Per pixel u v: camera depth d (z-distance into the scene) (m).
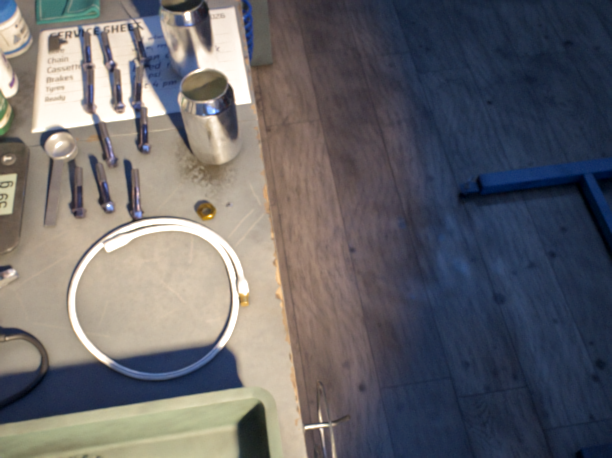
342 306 1.738
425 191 1.950
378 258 1.820
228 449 0.606
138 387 0.644
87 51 0.890
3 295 0.702
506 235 1.860
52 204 0.761
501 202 1.925
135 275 0.715
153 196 0.775
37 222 0.755
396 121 2.109
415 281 1.778
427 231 1.869
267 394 0.573
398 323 1.709
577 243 1.843
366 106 2.147
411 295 1.755
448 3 2.440
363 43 2.319
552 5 2.429
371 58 2.275
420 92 2.181
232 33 0.937
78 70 0.896
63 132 0.804
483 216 1.897
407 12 2.413
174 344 0.669
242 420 0.614
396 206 1.920
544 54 2.280
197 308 0.692
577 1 2.441
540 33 2.342
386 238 1.857
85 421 0.561
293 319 1.717
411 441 1.538
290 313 1.727
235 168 0.798
